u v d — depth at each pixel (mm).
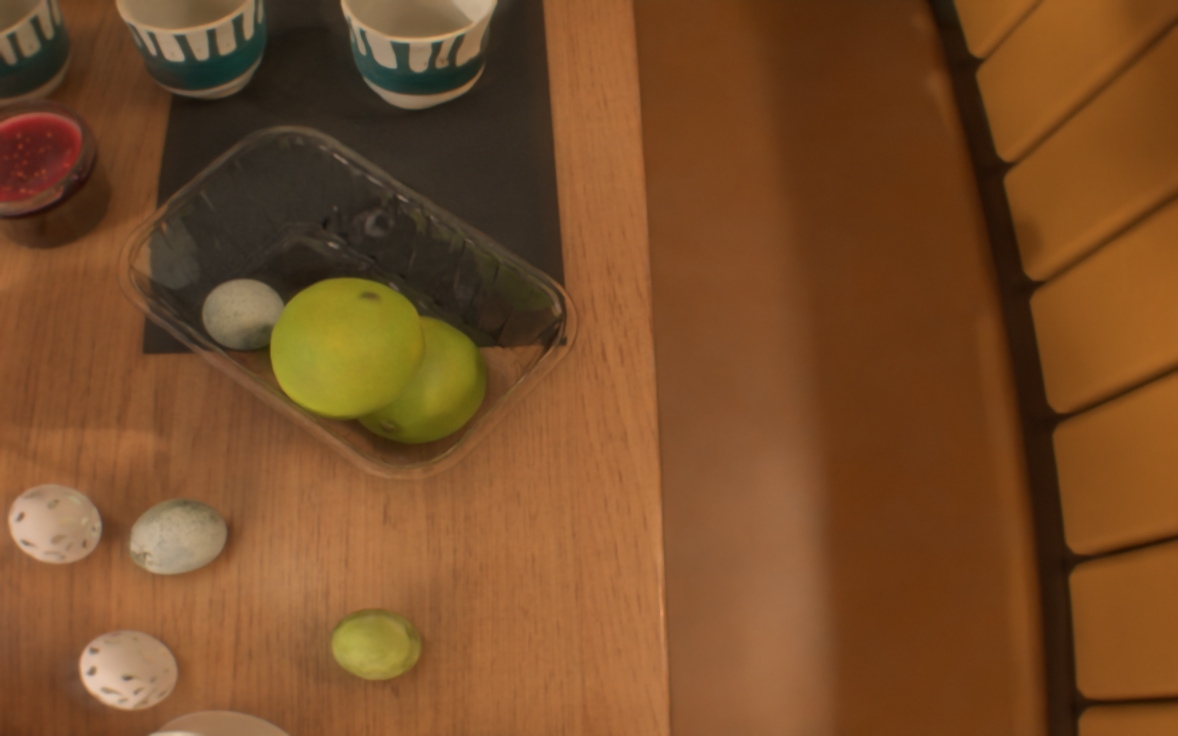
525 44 669
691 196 968
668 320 921
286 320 458
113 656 451
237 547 539
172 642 516
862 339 938
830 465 892
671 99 1005
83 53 634
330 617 533
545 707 530
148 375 566
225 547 538
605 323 610
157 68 575
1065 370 893
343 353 447
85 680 454
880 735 813
